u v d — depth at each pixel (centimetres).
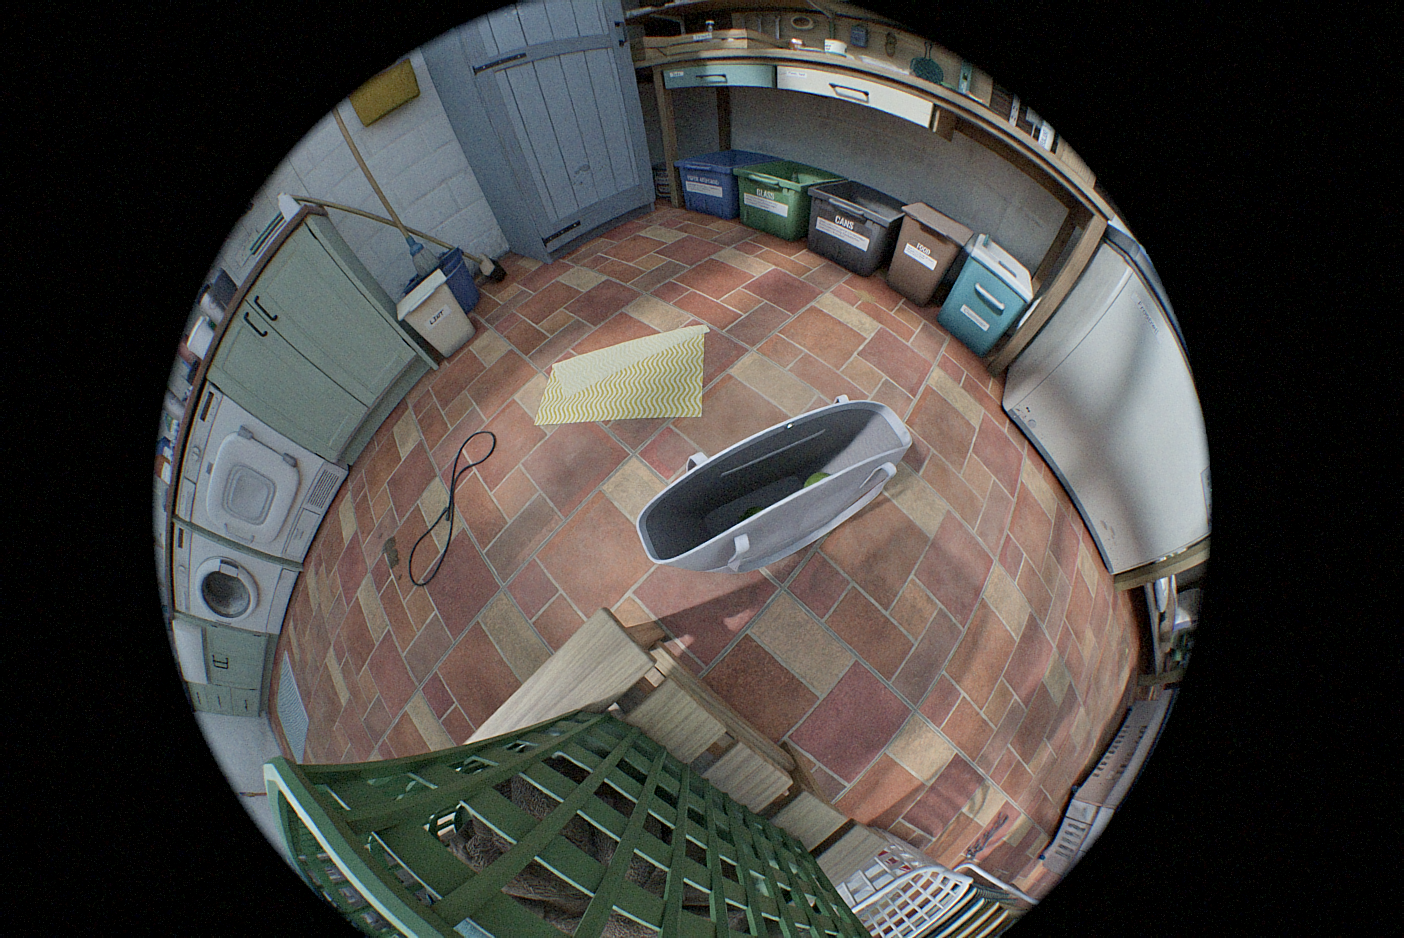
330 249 29.2
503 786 14.2
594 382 81.2
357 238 51.0
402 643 63.6
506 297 103.7
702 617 61.2
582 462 74.2
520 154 55.9
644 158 86.9
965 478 64.0
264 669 53.5
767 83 35.3
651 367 81.0
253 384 27.7
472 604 65.7
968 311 66.8
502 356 90.5
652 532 44.0
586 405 79.2
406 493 78.2
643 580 64.6
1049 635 46.3
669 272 95.9
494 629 63.5
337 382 60.7
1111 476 33.4
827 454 58.2
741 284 90.7
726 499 62.9
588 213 97.4
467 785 7.2
